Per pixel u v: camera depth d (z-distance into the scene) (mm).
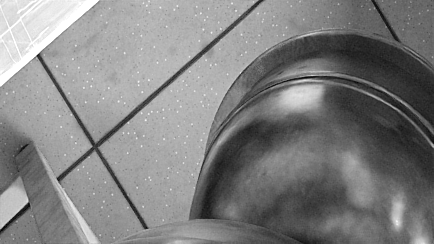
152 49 1348
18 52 480
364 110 128
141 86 1347
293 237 118
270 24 1362
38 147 1337
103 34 1341
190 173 1356
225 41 1357
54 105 1338
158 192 1352
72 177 1342
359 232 117
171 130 1352
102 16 1341
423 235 119
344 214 117
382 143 124
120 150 1347
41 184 1056
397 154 123
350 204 118
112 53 1343
